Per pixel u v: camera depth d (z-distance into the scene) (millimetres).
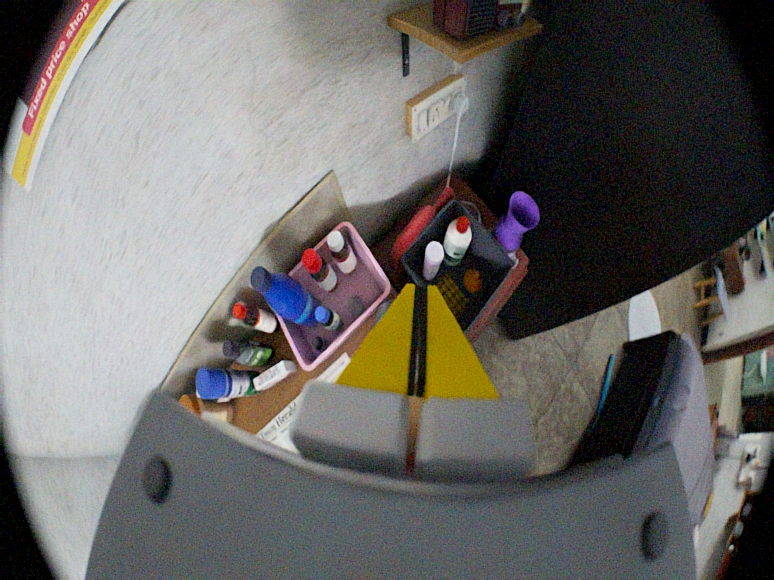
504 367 1186
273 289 367
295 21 188
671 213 202
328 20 213
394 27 262
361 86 337
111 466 241
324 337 546
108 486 197
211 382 351
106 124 80
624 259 373
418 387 54
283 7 164
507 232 586
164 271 262
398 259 611
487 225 744
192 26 105
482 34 228
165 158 176
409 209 815
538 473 1030
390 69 345
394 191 662
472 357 50
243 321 512
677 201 178
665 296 1103
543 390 1132
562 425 1071
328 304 562
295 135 320
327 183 443
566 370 1136
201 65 145
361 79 326
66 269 86
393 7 247
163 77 115
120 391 254
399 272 735
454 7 185
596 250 453
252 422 517
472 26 201
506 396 1152
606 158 306
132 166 139
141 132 128
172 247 255
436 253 598
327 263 516
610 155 293
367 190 568
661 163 185
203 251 314
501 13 195
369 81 339
